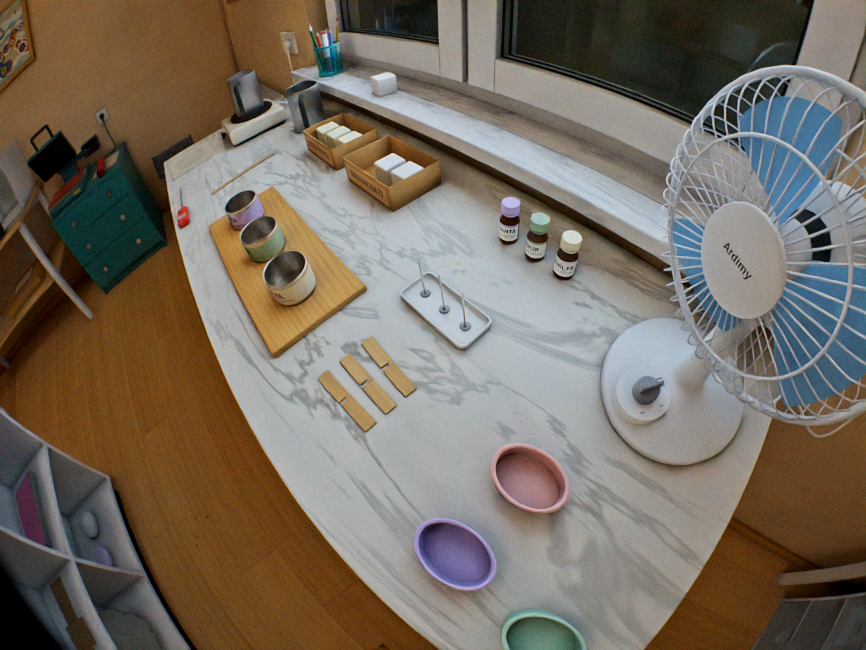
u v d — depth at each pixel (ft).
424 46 2.388
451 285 1.716
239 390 1.265
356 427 1.226
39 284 2.844
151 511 2.289
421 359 1.445
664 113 1.611
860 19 0.624
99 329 3.911
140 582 1.360
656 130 1.646
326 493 1.035
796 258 0.607
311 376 1.354
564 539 0.971
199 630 1.407
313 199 2.161
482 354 1.472
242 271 1.676
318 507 0.993
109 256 4.267
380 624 2.123
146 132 4.972
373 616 2.177
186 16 4.312
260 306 1.530
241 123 2.716
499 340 1.520
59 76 2.396
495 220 2.041
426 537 0.960
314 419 1.228
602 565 0.895
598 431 1.248
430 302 1.632
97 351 3.609
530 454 1.165
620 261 1.852
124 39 3.398
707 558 0.856
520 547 0.954
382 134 2.751
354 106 3.248
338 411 1.263
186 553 2.101
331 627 1.997
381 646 1.927
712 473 1.091
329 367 1.390
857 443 1.274
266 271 1.513
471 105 2.369
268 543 2.523
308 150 2.610
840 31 0.728
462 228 1.988
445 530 0.982
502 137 2.044
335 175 2.346
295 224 1.936
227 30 5.297
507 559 0.924
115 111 4.067
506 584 0.860
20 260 2.777
